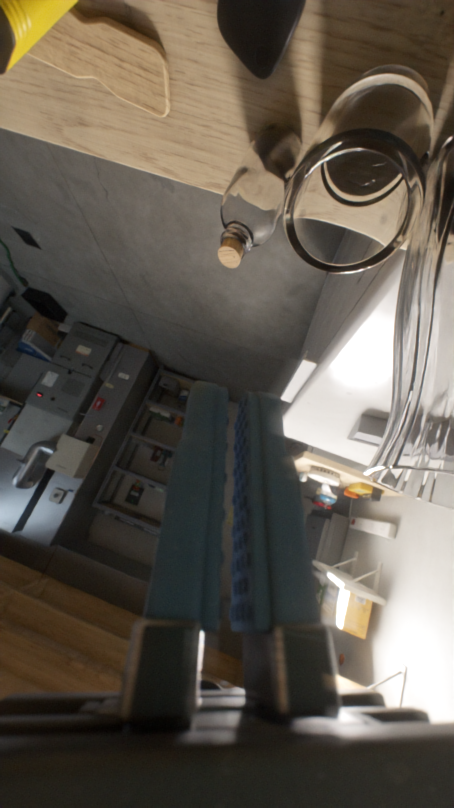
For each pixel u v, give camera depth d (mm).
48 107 221
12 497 2464
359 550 1227
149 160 231
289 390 708
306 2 134
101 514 3162
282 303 1582
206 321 2043
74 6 163
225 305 1787
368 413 625
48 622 2069
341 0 130
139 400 3090
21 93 218
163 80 175
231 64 162
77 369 2760
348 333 412
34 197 1517
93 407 2678
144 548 3075
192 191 1160
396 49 137
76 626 2066
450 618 700
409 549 928
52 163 1279
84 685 1642
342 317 501
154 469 3313
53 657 1676
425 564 840
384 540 1078
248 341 2088
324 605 1115
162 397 3558
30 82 209
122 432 2961
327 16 135
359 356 448
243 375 2692
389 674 823
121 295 2137
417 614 803
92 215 1486
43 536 2400
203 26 152
